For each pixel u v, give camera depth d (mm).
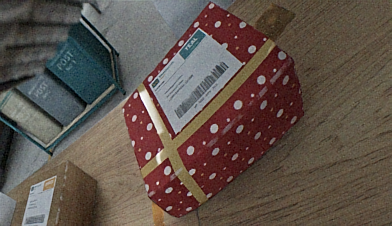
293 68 109
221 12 191
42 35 53
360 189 66
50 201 399
